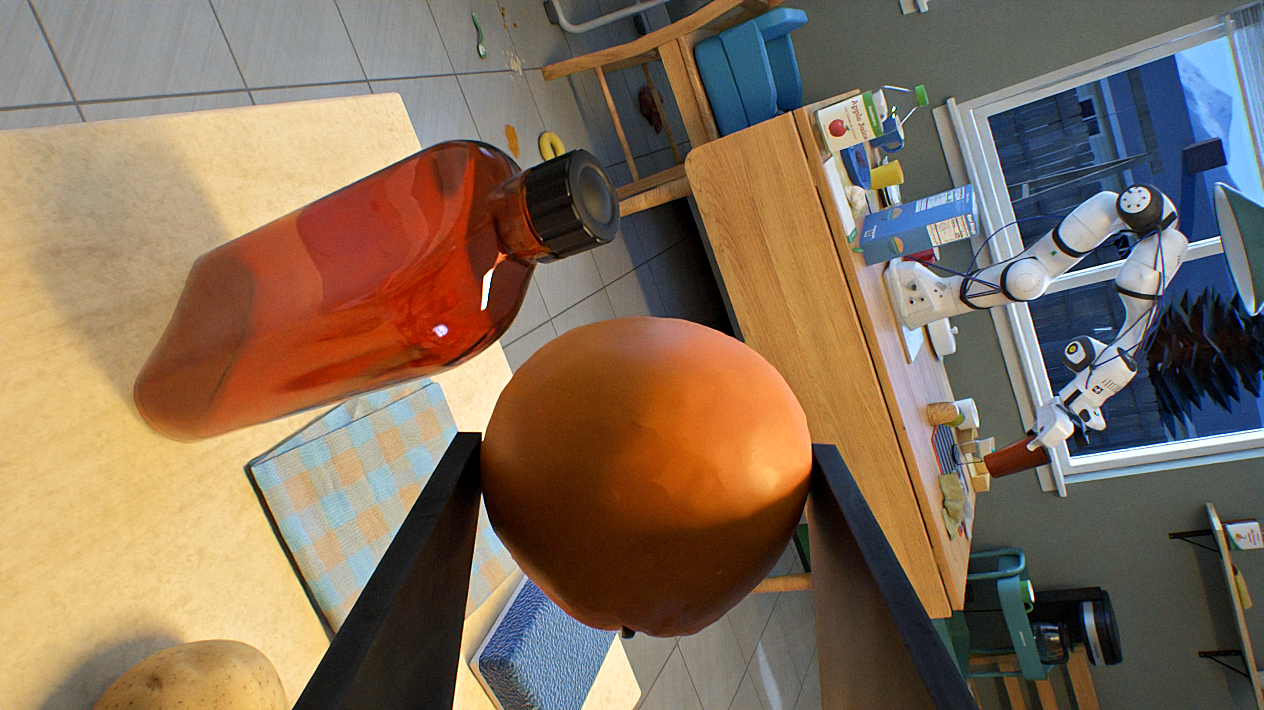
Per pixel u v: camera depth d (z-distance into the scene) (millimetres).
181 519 350
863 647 113
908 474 2278
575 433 129
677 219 3122
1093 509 3223
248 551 372
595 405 129
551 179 264
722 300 3315
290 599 385
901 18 2961
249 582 369
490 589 483
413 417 472
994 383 3227
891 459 2193
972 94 2945
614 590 131
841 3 3025
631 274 2710
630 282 2691
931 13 2918
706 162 2145
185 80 1453
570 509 129
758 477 130
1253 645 3137
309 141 458
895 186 2728
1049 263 2300
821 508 141
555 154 2469
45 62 1251
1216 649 3197
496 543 502
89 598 313
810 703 3151
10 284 314
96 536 320
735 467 128
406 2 2033
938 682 89
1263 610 3084
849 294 2121
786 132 2039
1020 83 2937
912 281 2405
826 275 2110
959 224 2087
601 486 127
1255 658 3148
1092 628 2998
